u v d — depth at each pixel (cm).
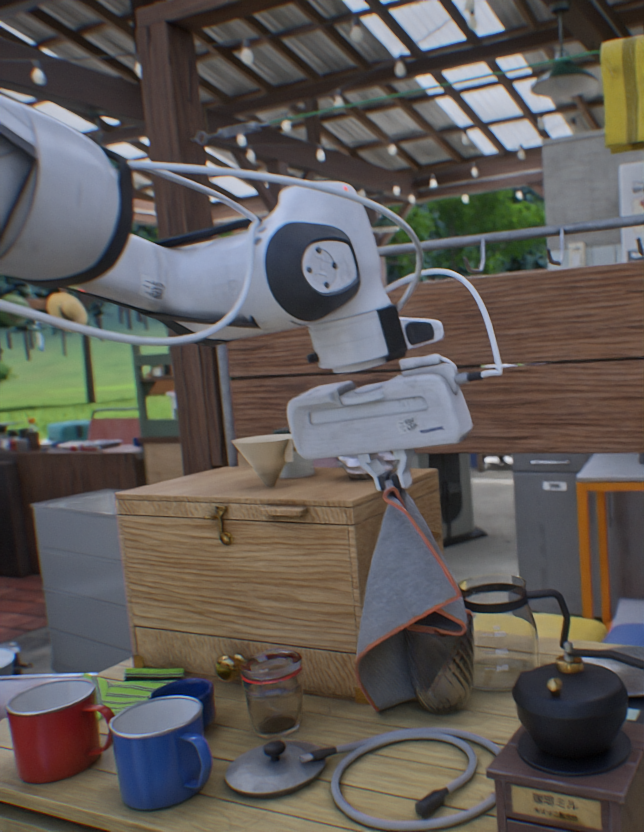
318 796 75.9
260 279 68.1
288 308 69.1
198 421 143.6
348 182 676.4
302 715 93.1
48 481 441.2
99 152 53.2
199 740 74.4
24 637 351.4
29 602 403.2
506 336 118.9
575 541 299.1
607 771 60.5
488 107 679.7
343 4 550.1
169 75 136.0
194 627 104.7
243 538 99.1
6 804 84.8
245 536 98.9
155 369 402.7
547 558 304.8
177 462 398.9
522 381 118.8
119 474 417.6
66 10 568.9
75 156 50.6
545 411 117.9
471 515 481.3
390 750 83.7
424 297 123.7
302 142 609.0
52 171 48.9
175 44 136.8
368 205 60.6
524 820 62.0
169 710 82.1
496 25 565.6
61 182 49.4
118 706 97.8
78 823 80.4
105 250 54.4
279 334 136.1
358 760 82.0
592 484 233.3
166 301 71.8
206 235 73.7
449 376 79.3
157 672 105.0
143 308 70.9
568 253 345.3
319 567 94.8
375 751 83.7
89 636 278.6
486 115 693.4
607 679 62.5
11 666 253.9
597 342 113.2
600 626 169.0
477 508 563.6
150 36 136.5
